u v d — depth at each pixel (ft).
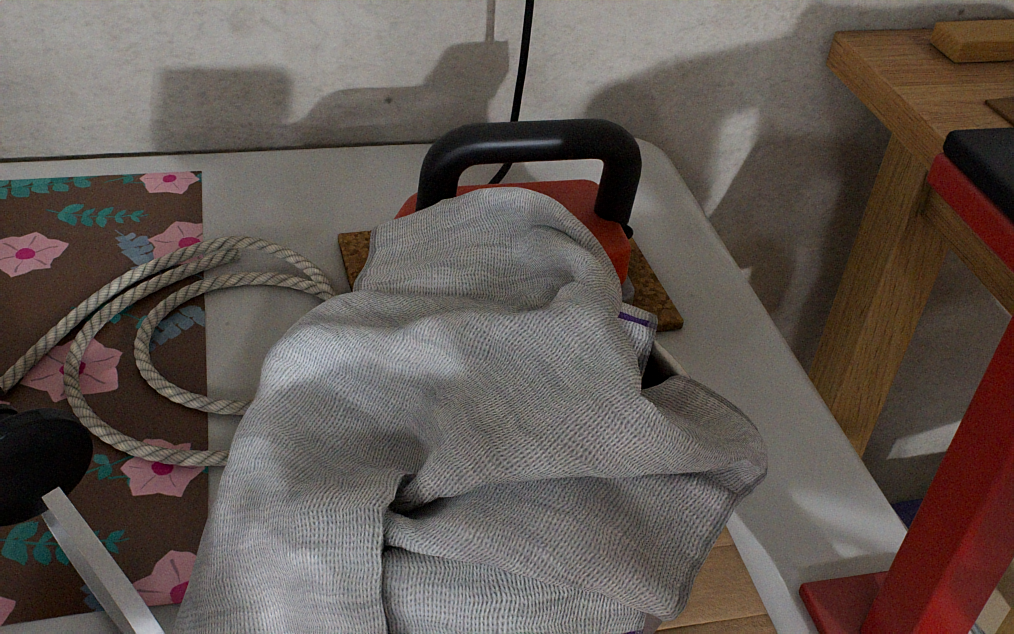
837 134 3.101
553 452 1.310
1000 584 3.489
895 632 1.538
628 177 2.137
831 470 1.940
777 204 3.221
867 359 3.185
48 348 2.011
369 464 1.518
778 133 3.054
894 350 3.185
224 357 2.054
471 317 1.447
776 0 2.779
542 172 2.662
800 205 3.243
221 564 1.409
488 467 1.325
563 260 1.622
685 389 1.608
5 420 1.484
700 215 2.563
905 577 1.501
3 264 2.219
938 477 1.407
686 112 2.941
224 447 1.875
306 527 1.322
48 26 2.425
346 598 1.290
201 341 2.080
